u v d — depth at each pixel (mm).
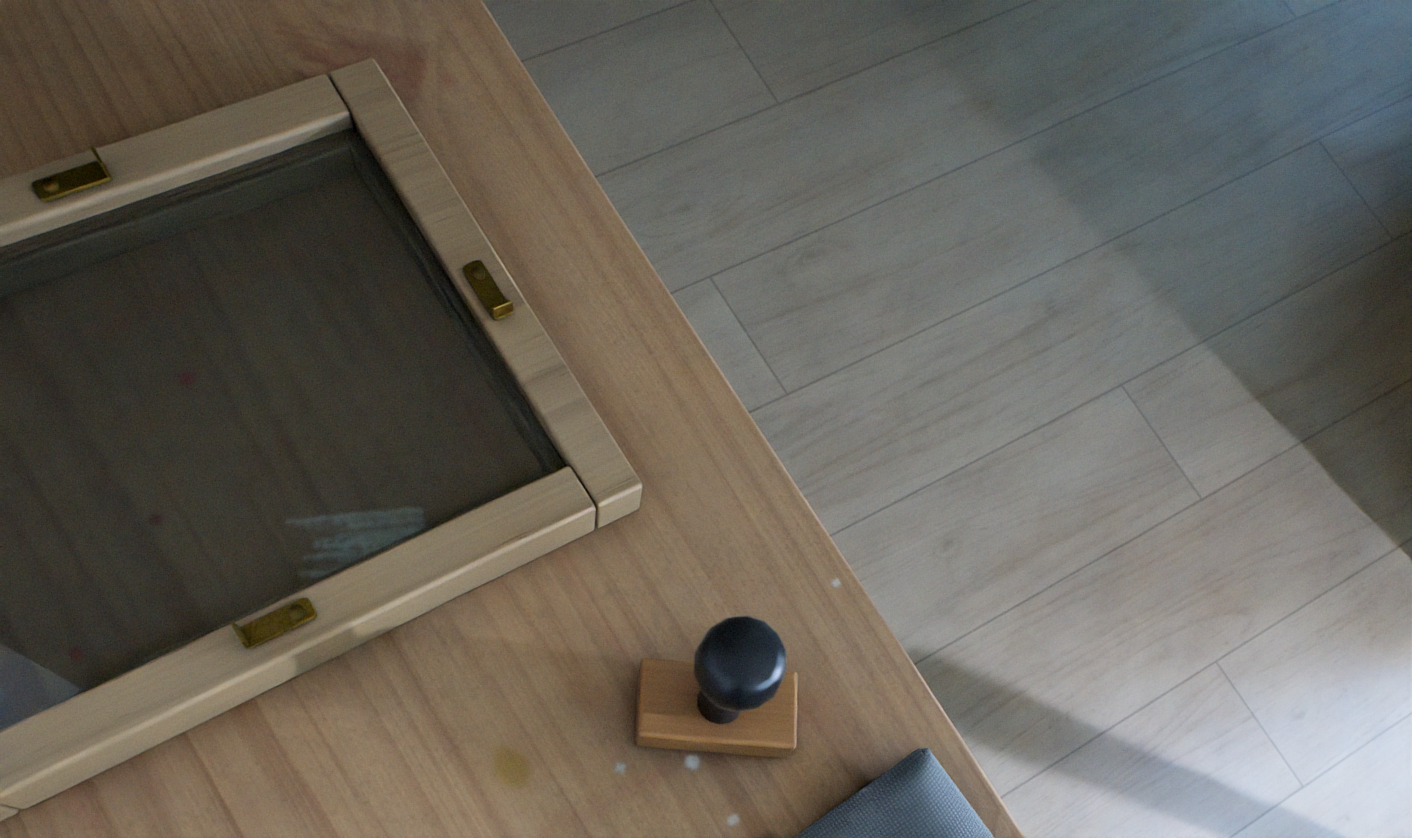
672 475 331
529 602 314
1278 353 1376
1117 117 1423
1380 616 1307
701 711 291
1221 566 1287
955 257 1329
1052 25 1441
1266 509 1317
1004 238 1348
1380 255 1440
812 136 1337
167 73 335
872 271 1305
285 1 347
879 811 300
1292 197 1439
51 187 297
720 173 1302
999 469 1268
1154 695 1231
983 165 1369
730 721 293
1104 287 1356
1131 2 1473
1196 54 1471
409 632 306
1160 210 1399
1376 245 1443
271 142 316
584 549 320
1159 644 1248
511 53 357
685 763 310
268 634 279
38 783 267
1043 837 1168
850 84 1365
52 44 330
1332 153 1469
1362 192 1461
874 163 1343
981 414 1282
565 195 348
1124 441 1306
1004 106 1397
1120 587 1257
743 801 310
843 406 1253
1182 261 1385
